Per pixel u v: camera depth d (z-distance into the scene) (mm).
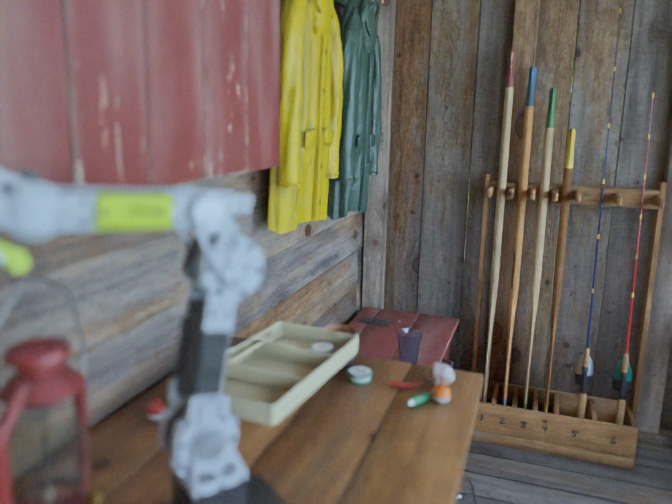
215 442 766
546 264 2535
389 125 2610
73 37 819
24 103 753
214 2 1137
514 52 2282
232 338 1517
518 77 2375
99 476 936
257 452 1012
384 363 1386
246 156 1313
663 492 2142
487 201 2437
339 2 2110
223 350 755
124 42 914
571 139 2247
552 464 2300
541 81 2414
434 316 2592
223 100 1198
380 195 2642
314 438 1060
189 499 768
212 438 762
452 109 2544
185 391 771
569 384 2594
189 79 1083
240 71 1251
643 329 2335
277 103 1429
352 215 2530
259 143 1360
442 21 2494
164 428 780
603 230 2440
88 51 847
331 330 1397
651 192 2236
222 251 729
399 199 2688
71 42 816
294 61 1515
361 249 2730
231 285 740
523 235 2544
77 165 846
